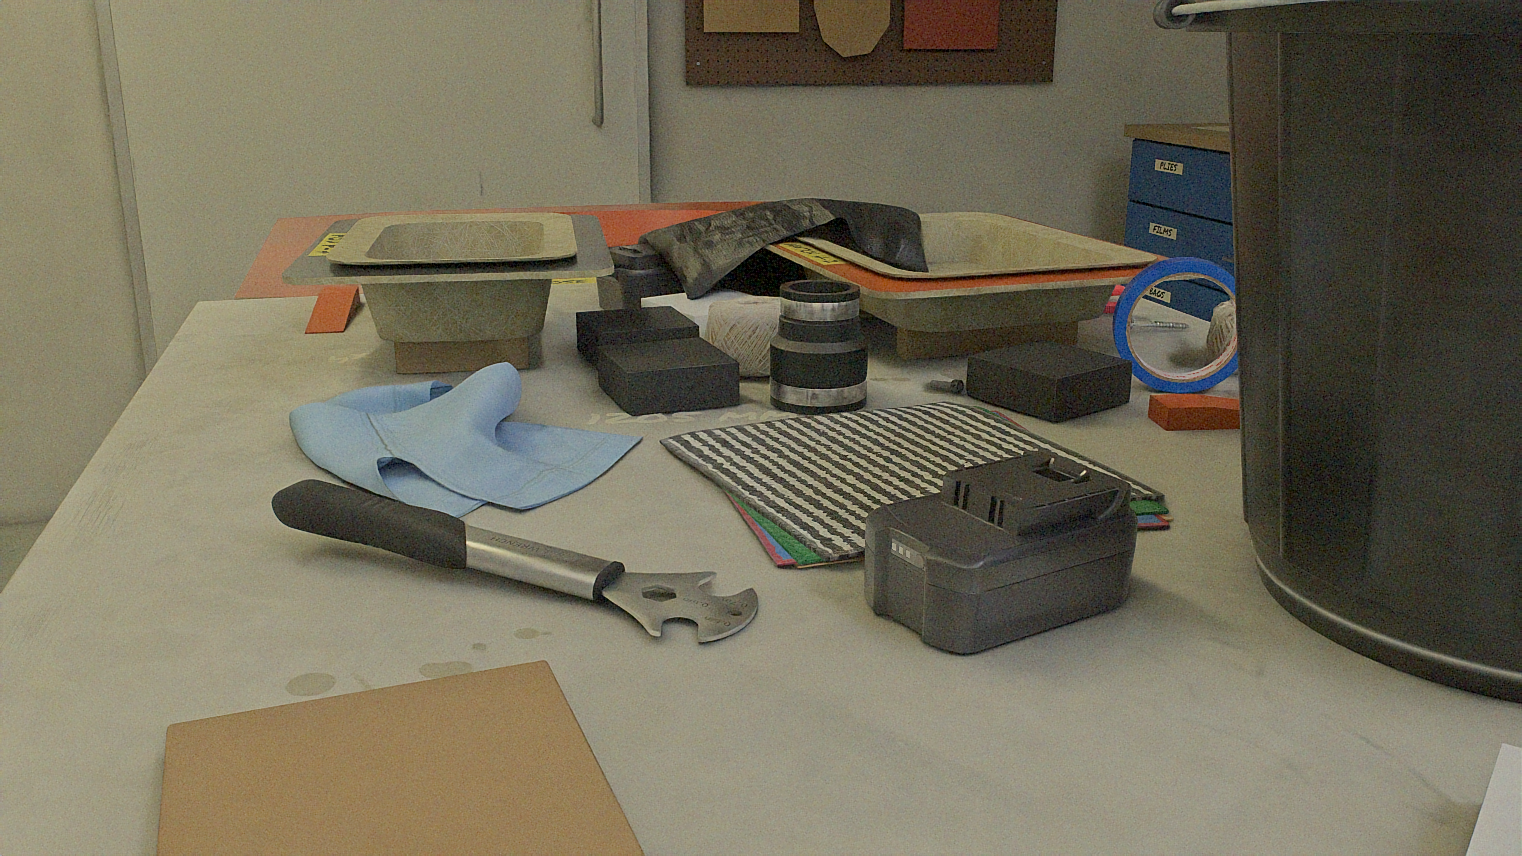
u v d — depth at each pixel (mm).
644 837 425
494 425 785
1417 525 504
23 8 2779
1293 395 542
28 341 2964
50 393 3007
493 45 3011
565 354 1050
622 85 3117
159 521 693
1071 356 916
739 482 737
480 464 740
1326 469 533
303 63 2911
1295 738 486
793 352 874
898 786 454
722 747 478
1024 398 886
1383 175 473
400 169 3031
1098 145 3563
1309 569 556
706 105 3238
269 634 565
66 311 2968
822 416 862
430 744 456
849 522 676
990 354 921
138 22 2800
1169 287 3216
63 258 2936
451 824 411
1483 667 510
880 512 587
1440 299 470
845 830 429
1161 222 3228
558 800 424
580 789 430
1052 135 3517
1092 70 3496
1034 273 994
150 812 437
